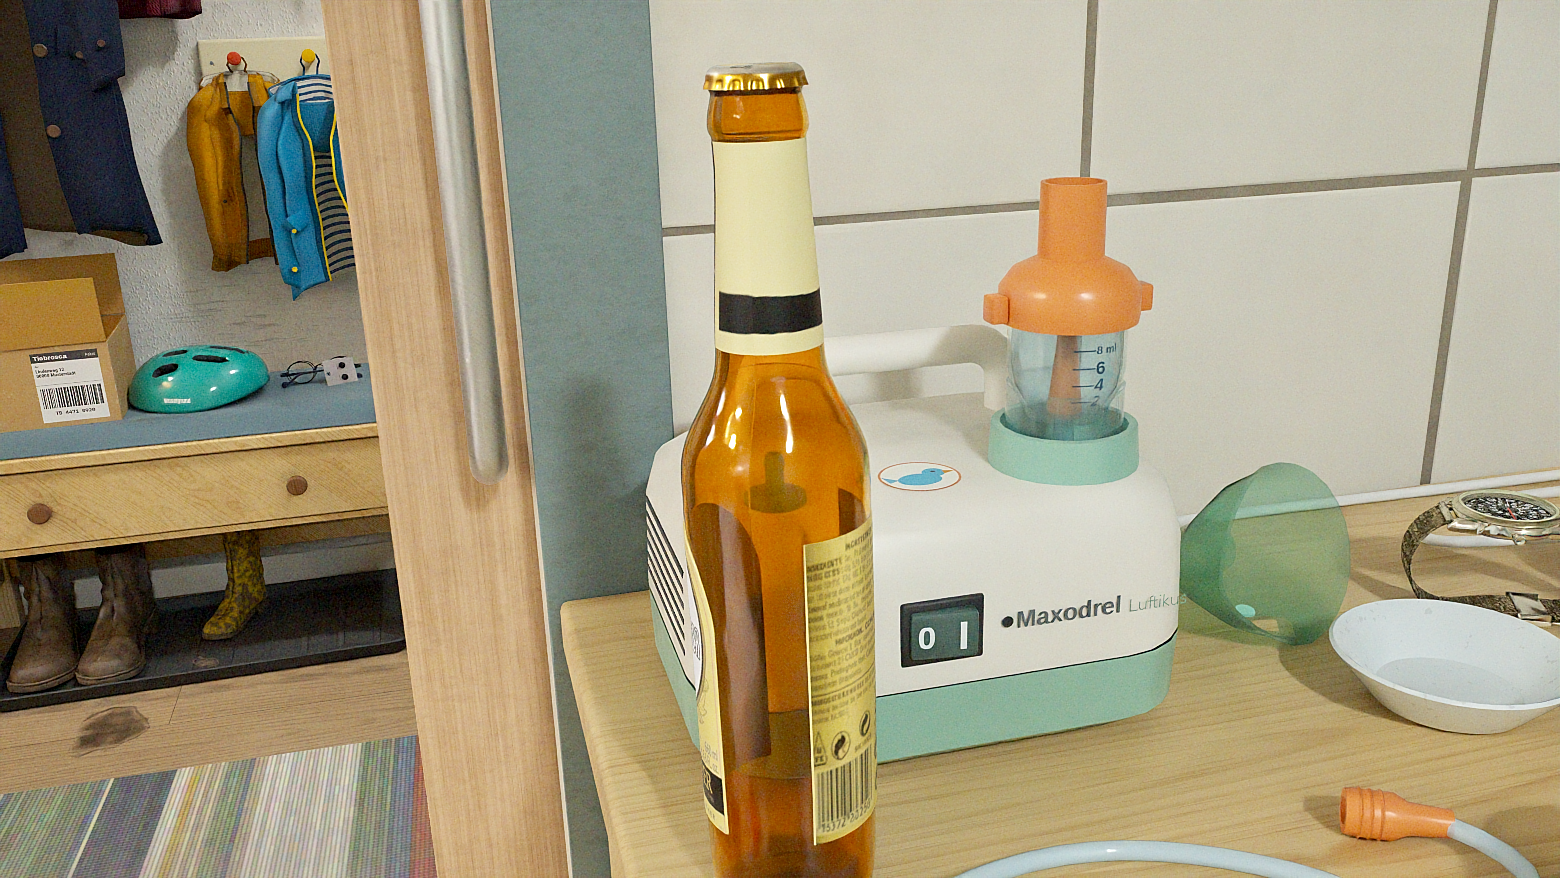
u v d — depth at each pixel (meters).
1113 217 0.589
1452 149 0.624
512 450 0.591
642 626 0.544
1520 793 0.416
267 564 2.665
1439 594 0.552
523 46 0.499
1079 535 0.421
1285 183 0.608
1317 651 0.508
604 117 0.515
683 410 0.564
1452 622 0.494
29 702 2.214
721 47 0.522
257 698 2.235
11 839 1.863
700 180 0.535
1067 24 0.556
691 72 0.522
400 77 0.531
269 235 2.470
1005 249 0.580
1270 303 0.624
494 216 0.558
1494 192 0.638
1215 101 0.585
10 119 2.230
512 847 0.652
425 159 0.543
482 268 0.515
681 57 0.519
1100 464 0.426
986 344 0.495
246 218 2.390
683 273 0.546
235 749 2.083
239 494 2.246
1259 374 0.635
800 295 0.321
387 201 0.545
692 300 0.550
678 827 0.411
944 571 0.411
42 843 1.852
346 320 2.571
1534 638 0.475
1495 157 0.632
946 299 0.580
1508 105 0.625
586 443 0.553
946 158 0.560
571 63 0.506
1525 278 0.658
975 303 0.584
